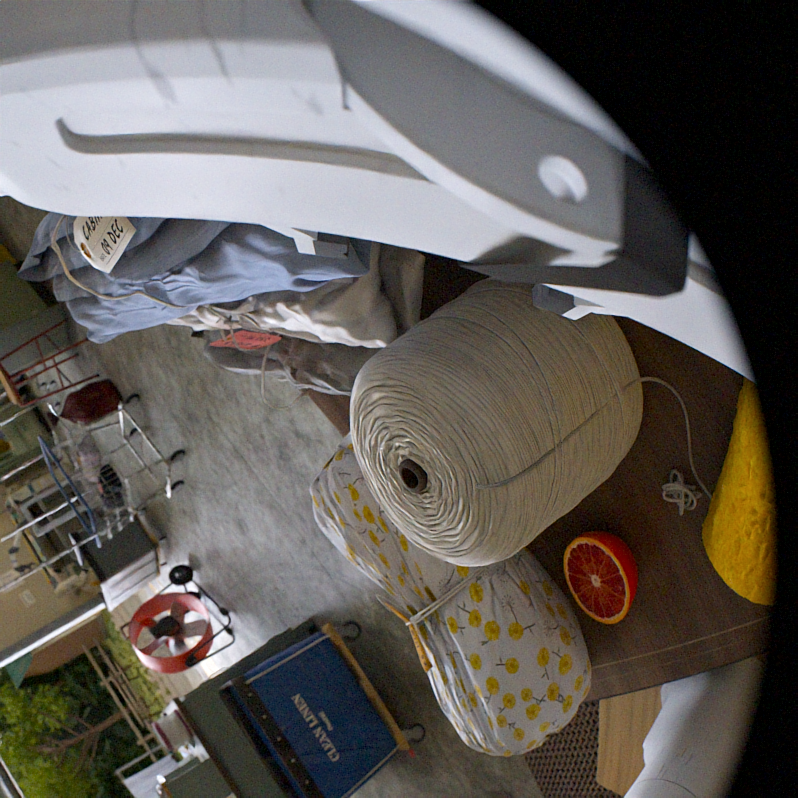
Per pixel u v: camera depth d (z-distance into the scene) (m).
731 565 0.177
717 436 0.207
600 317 0.244
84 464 3.727
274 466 2.560
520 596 0.385
